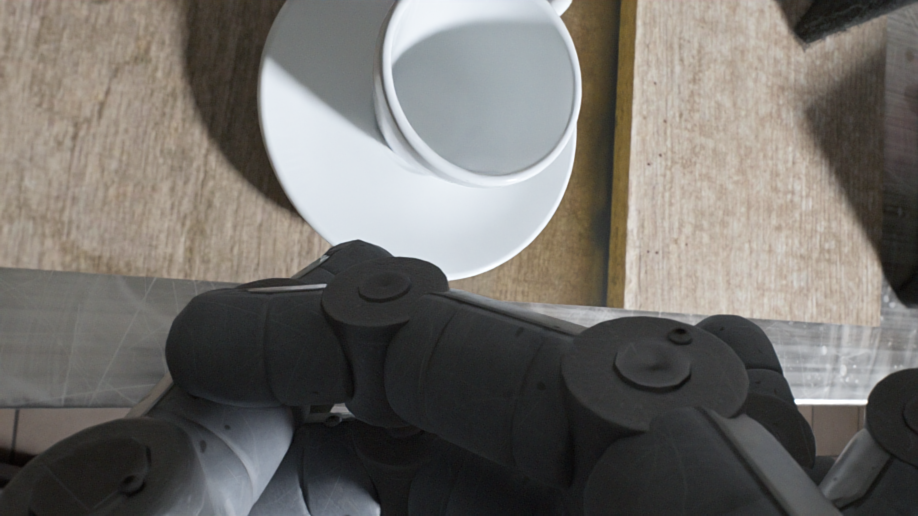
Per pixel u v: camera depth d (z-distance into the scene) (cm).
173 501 6.7
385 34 17.0
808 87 32.0
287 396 8.0
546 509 7.7
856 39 33.5
